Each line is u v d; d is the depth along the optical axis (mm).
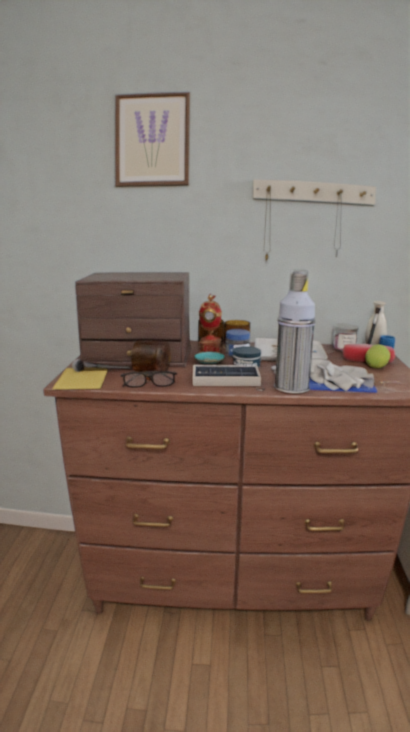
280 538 1210
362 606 1298
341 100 1259
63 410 1103
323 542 1212
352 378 1090
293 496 1162
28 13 1178
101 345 1227
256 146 1318
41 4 1168
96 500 1189
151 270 1456
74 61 1236
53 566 1596
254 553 1240
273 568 1248
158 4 1172
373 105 1258
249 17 1182
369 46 1195
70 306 1503
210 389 1089
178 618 1396
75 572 1576
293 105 1271
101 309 1197
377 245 1404
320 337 1511
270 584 1270
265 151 1322
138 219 1403
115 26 1198
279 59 1224
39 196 1383
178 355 1236
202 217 1396
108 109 1289
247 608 1307
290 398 1056
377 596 1282
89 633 1310
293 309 1009
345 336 1390
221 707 1079
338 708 1063
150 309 1196
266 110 1280
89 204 1390
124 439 1123
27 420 1652
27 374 1590
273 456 1124
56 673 1149
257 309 1488
